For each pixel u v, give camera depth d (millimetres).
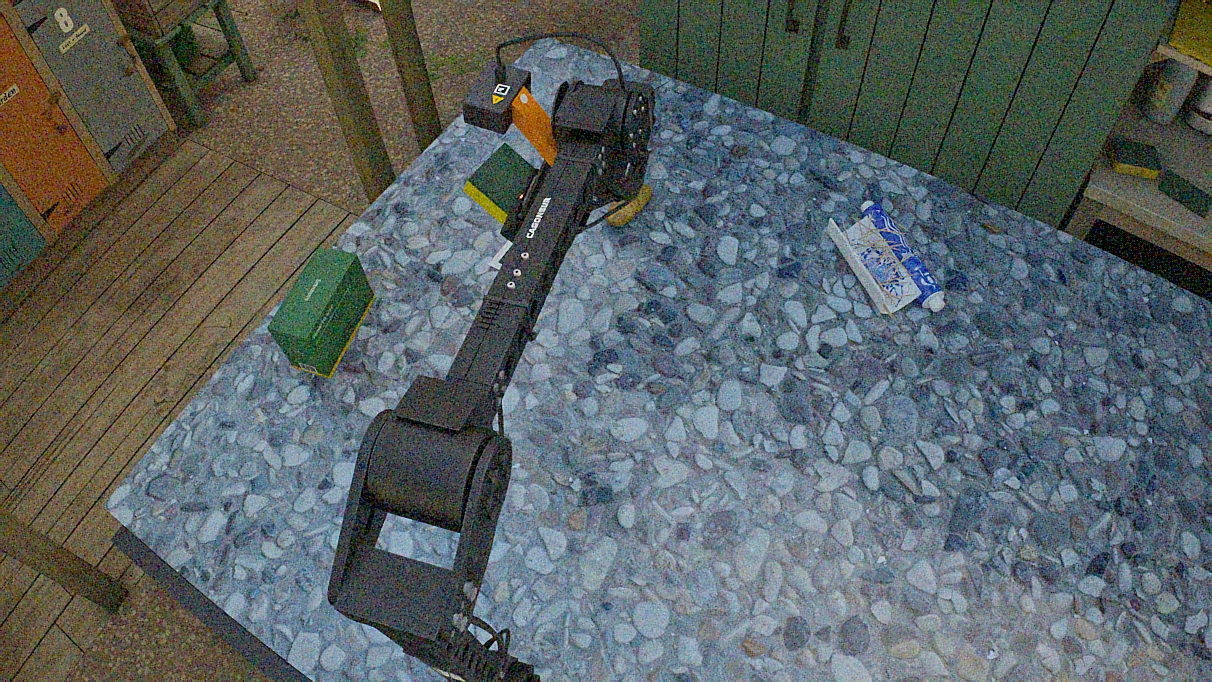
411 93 2152
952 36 1286
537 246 614
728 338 1210
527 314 580
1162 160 1383
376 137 2069
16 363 2304
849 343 1195
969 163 1470
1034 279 1245
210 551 1060
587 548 1046
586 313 1245
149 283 2445
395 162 2667
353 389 1191
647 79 1539
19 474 2088
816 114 1585
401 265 1315
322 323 1143
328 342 1174
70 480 2073
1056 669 920
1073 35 1155
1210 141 1413
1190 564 974
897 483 1072
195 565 1049
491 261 1309
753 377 1172
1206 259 1334
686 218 1340
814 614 983
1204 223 1296
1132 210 1335
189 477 1122
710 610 994
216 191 2651
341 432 1153
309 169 2676
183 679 1774
